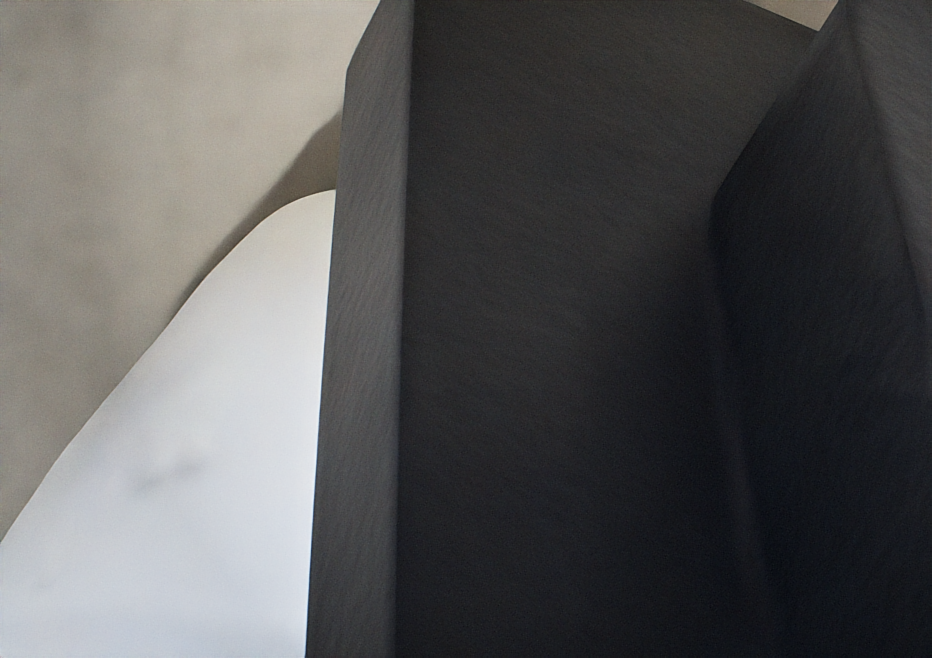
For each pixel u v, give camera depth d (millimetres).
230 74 85
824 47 54
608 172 56
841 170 50
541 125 57
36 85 82
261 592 63
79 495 69
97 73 83
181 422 69
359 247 54
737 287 53
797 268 50
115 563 66
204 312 74
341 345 52
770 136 55
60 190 85
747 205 54
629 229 55
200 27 84
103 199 86
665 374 51
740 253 54
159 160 86
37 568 68
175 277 89
